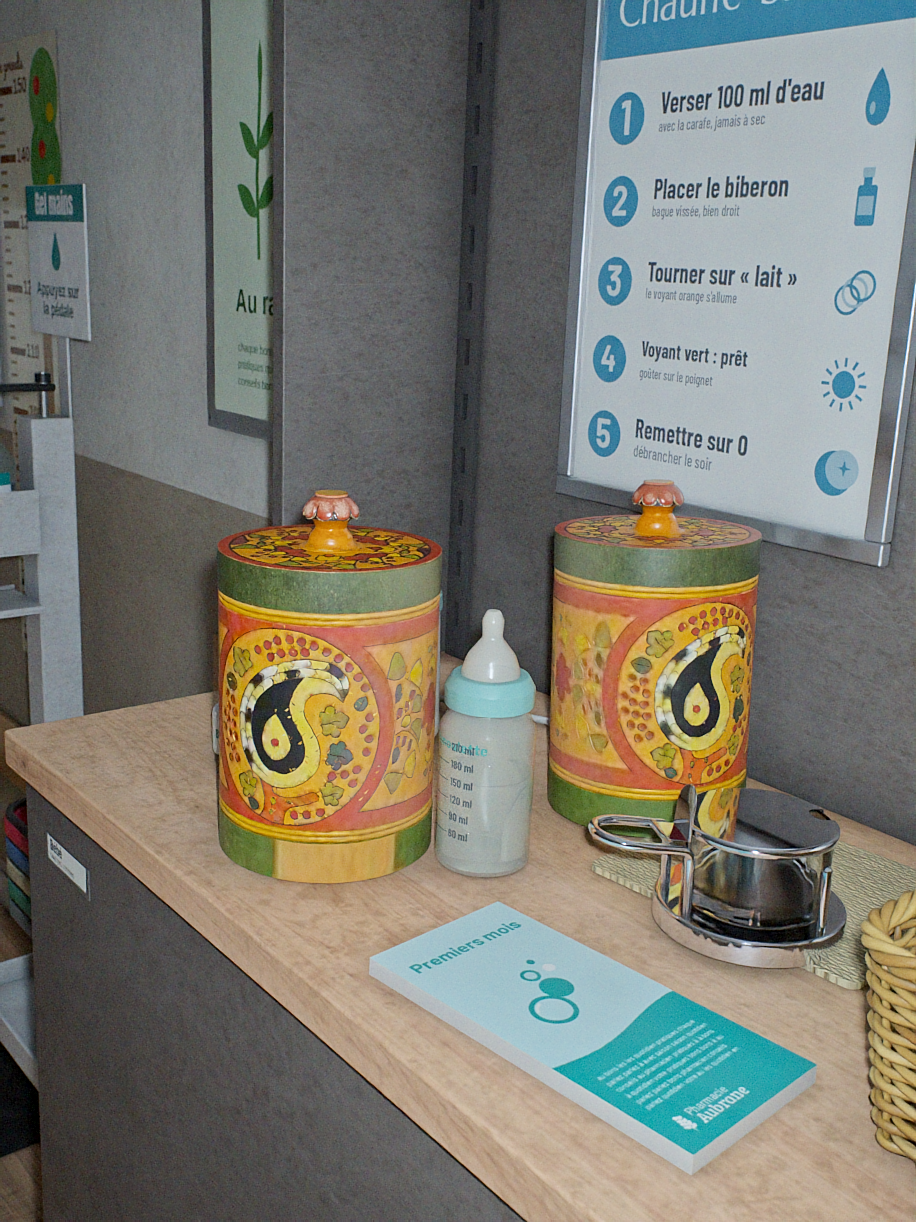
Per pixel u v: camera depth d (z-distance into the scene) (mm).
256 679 777
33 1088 2036
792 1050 648
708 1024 649
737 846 712
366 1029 653
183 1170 887
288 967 708
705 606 838
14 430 2235
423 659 800
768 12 901
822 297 895
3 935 2492
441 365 1206
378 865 807
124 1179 977
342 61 1074
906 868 843
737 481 973
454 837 812
